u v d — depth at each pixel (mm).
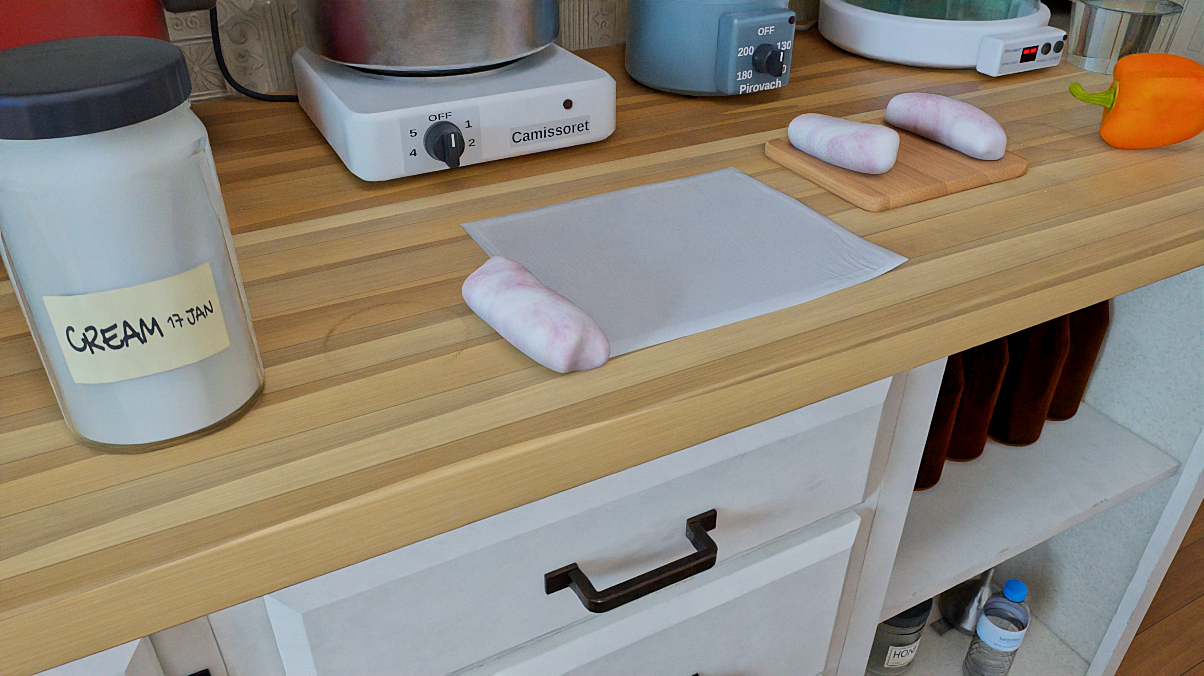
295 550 387
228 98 868
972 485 993
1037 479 1002
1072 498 975
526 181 691
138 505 387
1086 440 1060
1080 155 744
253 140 766
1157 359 1021
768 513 585
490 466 417
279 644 452
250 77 867
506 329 477
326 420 439
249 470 407
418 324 514
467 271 568
